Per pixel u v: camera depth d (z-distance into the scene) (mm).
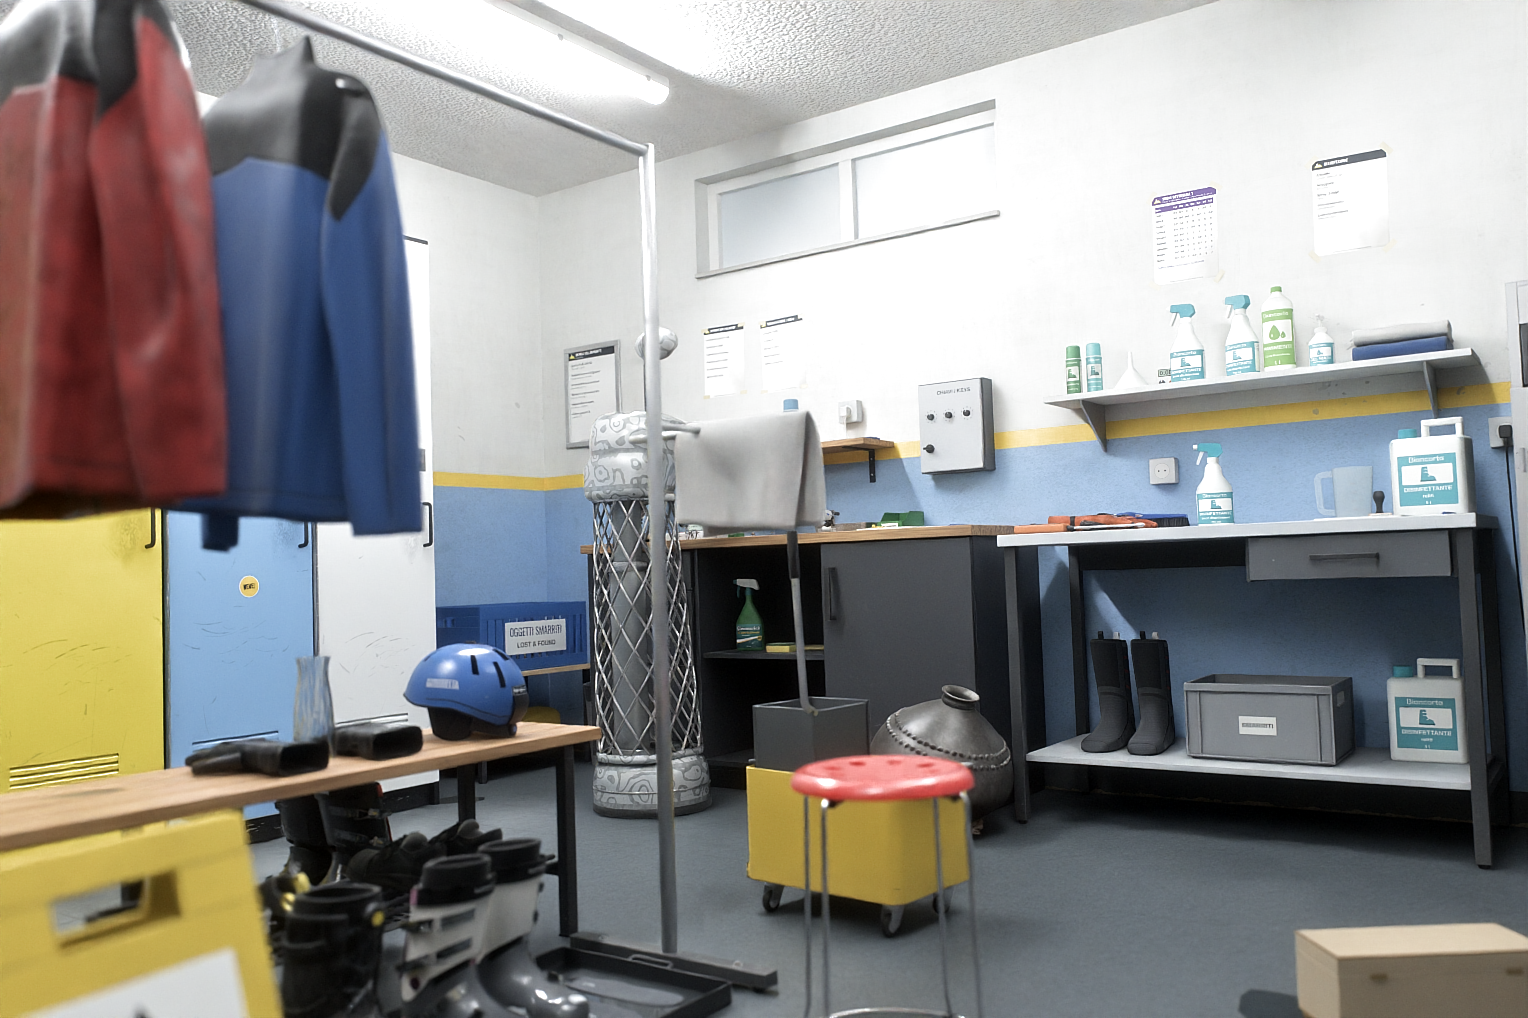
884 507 4694
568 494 5669
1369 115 3735
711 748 4564
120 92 1420
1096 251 4226
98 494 1433
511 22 3854
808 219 5067
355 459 1690
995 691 3983
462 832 2707
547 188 5697
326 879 2803
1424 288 3640
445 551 5264
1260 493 3899
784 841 2800
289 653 3915
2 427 1529
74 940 1090
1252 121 3934
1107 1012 2159
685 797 4042
